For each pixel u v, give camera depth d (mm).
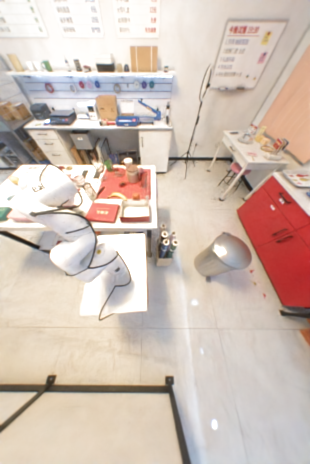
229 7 1350
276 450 845
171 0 1320
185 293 1368
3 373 1038
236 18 1403
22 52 1610
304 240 1074
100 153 2294
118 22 1425
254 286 1409
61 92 1912
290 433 882
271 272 1363
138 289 669
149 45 1558
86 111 2005
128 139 2502
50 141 2007
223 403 954
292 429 891
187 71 1737
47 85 1848
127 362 1075
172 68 1715
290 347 1129
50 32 1485
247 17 1398
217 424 902
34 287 1399
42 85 1849
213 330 1194
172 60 1657
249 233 1669
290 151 1570
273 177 1348
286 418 917
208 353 1106
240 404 952
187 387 998
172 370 1049
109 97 1865
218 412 931
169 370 1049
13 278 1451
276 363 1073
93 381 1014
